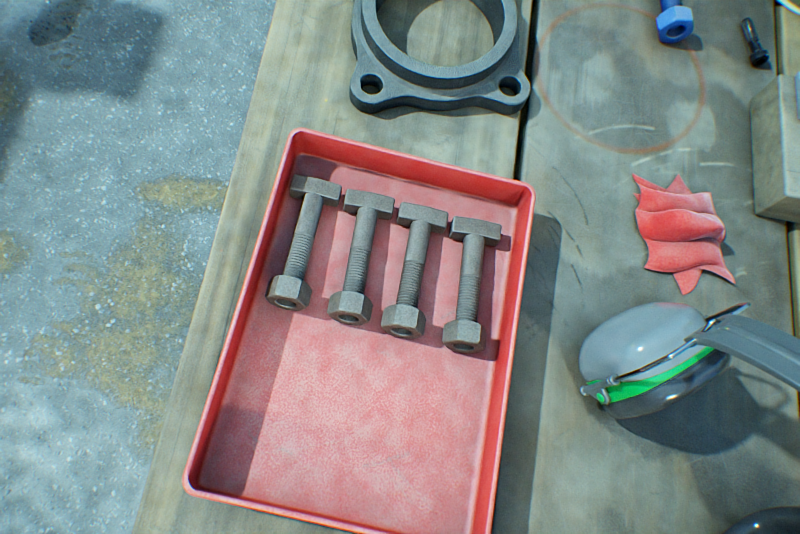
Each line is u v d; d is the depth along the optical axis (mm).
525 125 624
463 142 605
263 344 515
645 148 624
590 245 583
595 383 484
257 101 595
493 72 607
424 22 646
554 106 629
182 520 472
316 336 522
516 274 528
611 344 464
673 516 511
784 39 689
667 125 635
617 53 658
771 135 606
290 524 478
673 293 575
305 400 504
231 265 540
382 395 512
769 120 614
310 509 477
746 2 699
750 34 673
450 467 499
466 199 579
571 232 585
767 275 591
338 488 485
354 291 513
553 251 577
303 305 508
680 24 644
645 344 444
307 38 624
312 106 600
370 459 495
